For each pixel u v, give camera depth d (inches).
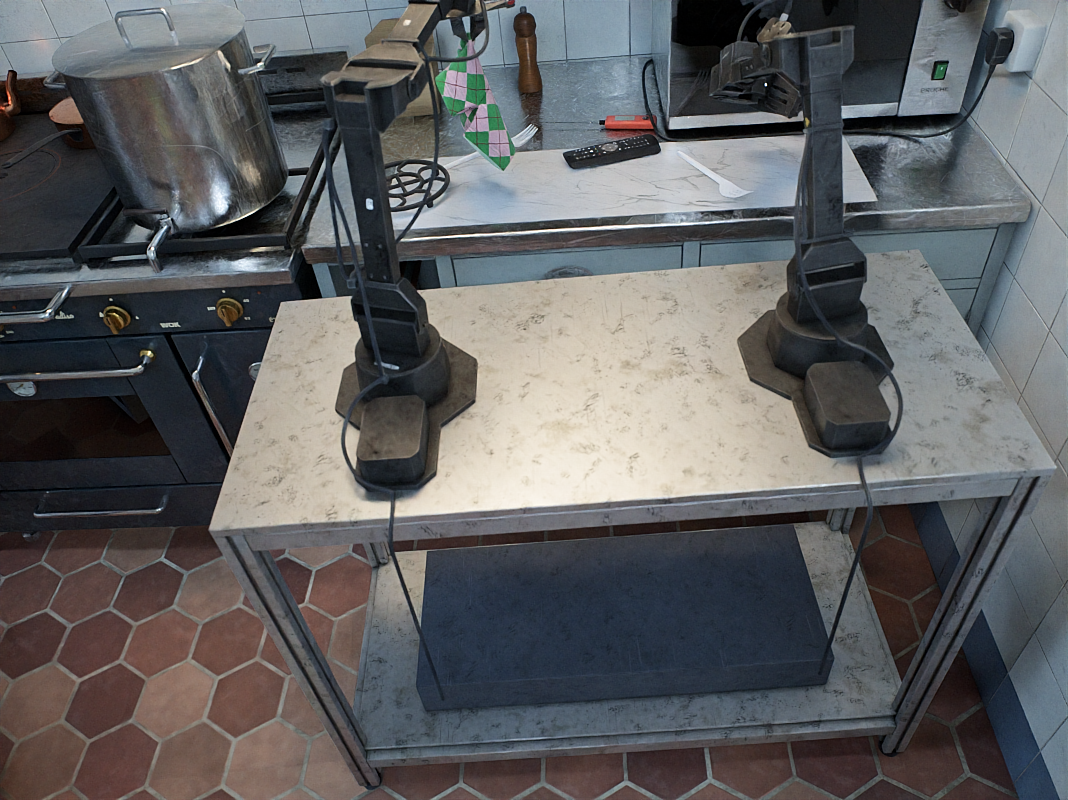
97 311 61.48
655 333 49.97
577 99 71.25
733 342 48.81
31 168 70.62
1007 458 40.91
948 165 58.76
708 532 68.47
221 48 54.61
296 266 59.45
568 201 59.21
